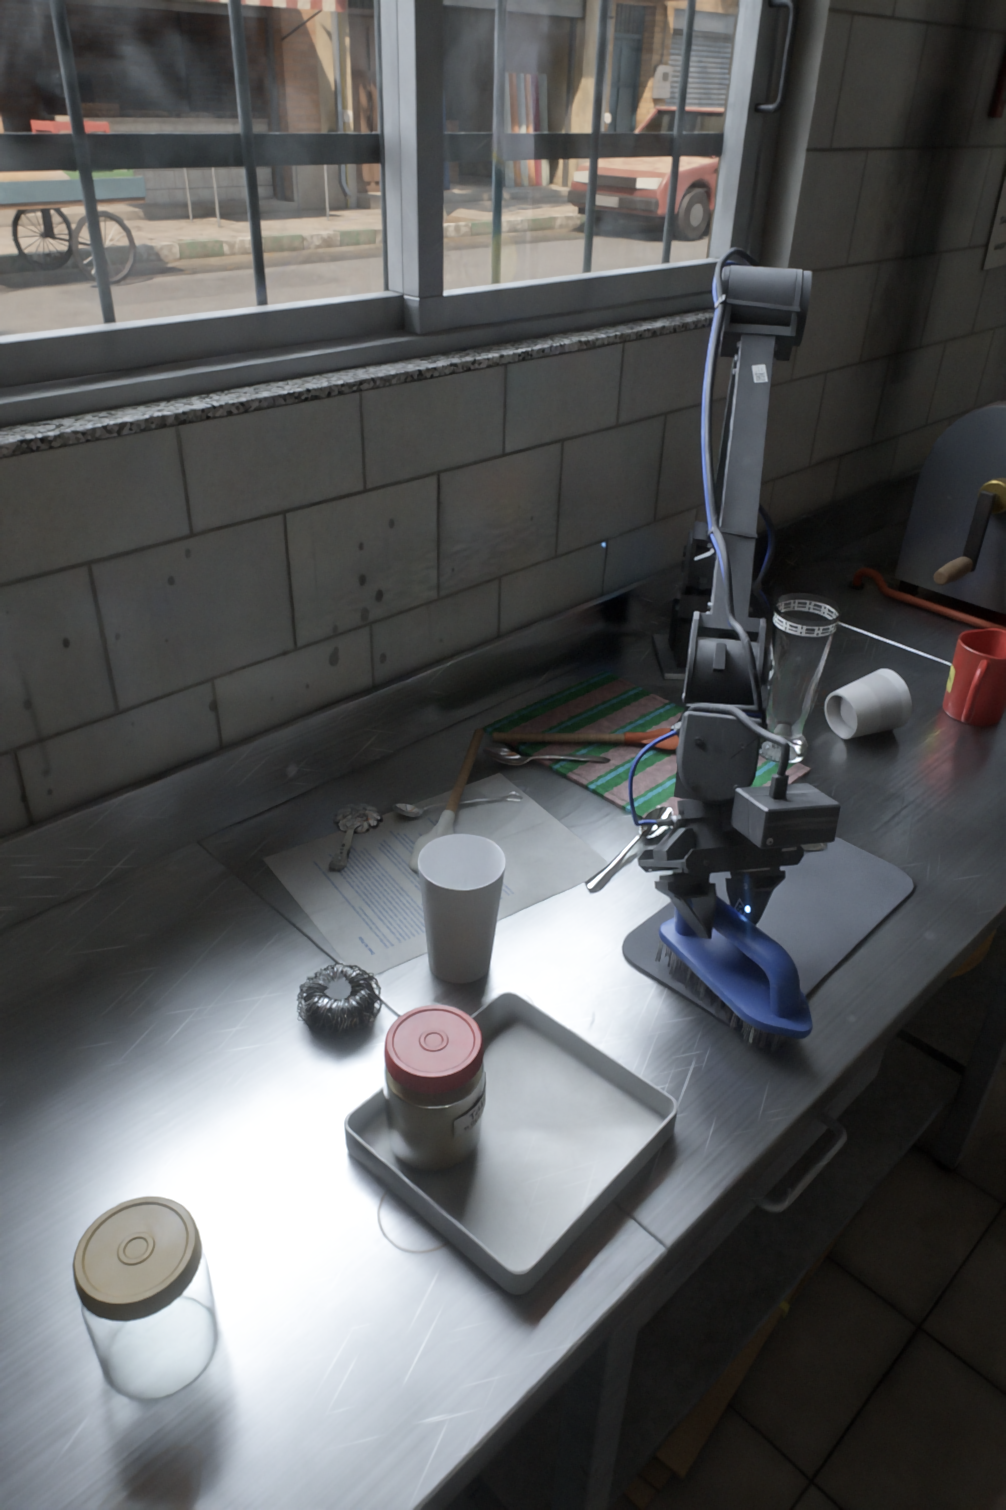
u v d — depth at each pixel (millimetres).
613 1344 824
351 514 1084
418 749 1264
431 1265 711
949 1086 1713
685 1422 1434
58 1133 791
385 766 1230
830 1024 907
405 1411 633
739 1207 960
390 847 1098
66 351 899
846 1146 1609
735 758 819
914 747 1301
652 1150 777
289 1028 886
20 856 957
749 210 1417
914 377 1836
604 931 999
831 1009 922
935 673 1472
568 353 1212
